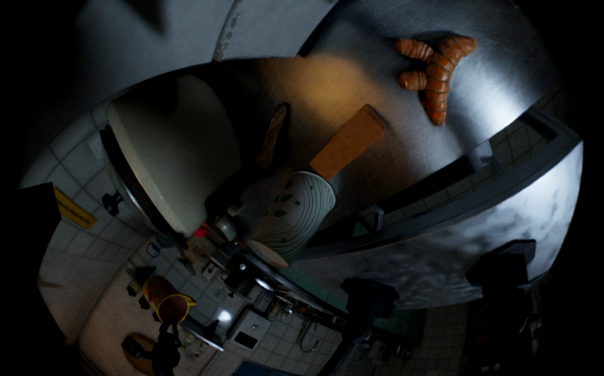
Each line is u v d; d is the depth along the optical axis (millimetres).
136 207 117
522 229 100
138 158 98
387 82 110
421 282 315
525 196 84
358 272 408
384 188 177
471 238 180
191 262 810
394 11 65
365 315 377
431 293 328
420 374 662
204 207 188
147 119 104
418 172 145
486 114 73
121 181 96
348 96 135
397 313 1086
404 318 1106
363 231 1284
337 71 123
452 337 773
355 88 127
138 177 103
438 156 124
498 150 502
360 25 86
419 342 1063
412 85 91
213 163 176
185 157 141
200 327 719
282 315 1015
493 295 119
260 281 772
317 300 783
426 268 277
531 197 75
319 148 186
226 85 182
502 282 113
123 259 574
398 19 68
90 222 245
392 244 282
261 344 887
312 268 526
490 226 147
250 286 824
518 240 109
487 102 66
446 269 249
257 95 175
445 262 240
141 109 100
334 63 120
